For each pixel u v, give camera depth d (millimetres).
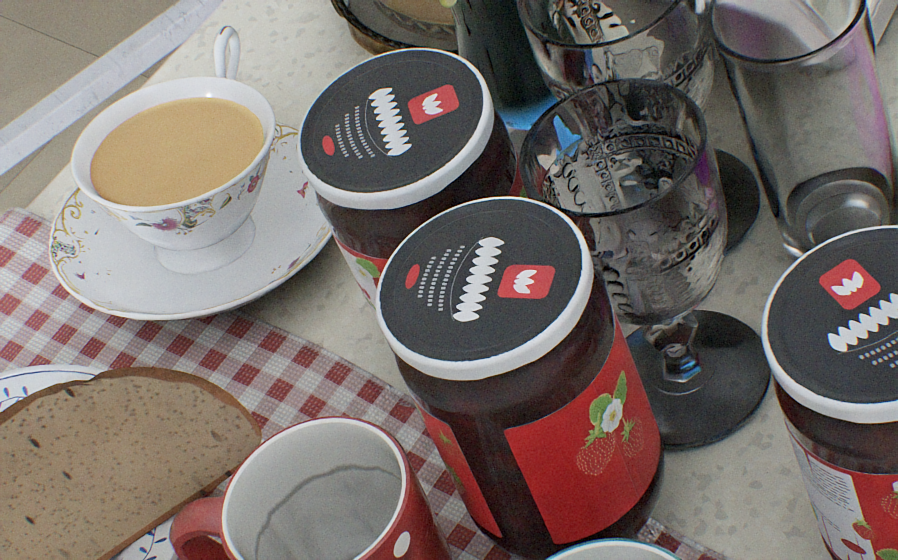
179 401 1054
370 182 996
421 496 971
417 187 987
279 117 1262
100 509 1073
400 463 965
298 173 1220
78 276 1183
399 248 950
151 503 1078
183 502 1082
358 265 1038
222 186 1126
